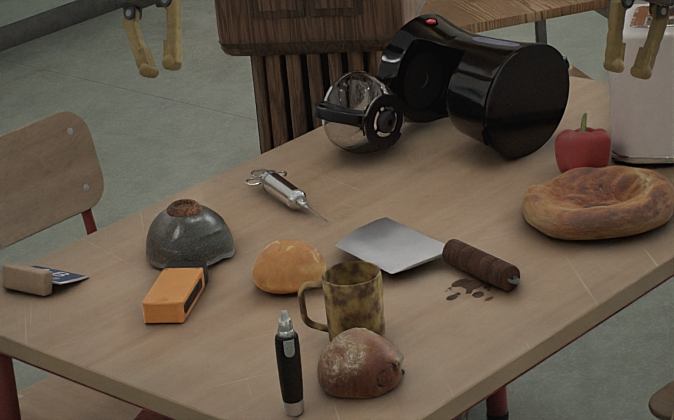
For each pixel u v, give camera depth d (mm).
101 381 2525
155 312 2633
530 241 2768
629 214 2716
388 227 2814
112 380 2507
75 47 6234
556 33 5854
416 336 2525
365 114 3076
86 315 2691
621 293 2592
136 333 2621
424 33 3184
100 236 2951
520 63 3029
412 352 2484
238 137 5296
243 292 2708
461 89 3060
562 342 2510
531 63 3045
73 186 3209
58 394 3089
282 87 3422
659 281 2656
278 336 2329
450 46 3131
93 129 5480
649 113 2945
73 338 2627
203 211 2818
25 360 2635
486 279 2635
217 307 2671
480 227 2833
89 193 3230
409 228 2803
